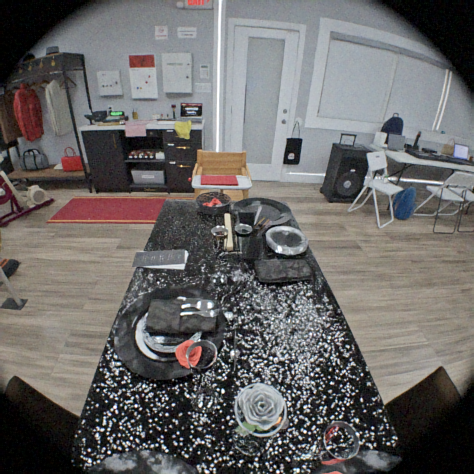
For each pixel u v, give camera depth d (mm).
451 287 1972
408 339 1540
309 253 1082
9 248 2155
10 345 1339
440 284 2005
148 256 1009
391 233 2704
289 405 562
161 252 1035
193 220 1282
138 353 644
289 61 2937
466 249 2497
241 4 2546
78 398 1153
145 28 2634
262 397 419
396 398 649
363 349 1485
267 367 644
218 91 3100
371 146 3290
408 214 2893
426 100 3246
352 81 3112
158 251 1040
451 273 2135
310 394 585
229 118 3303
